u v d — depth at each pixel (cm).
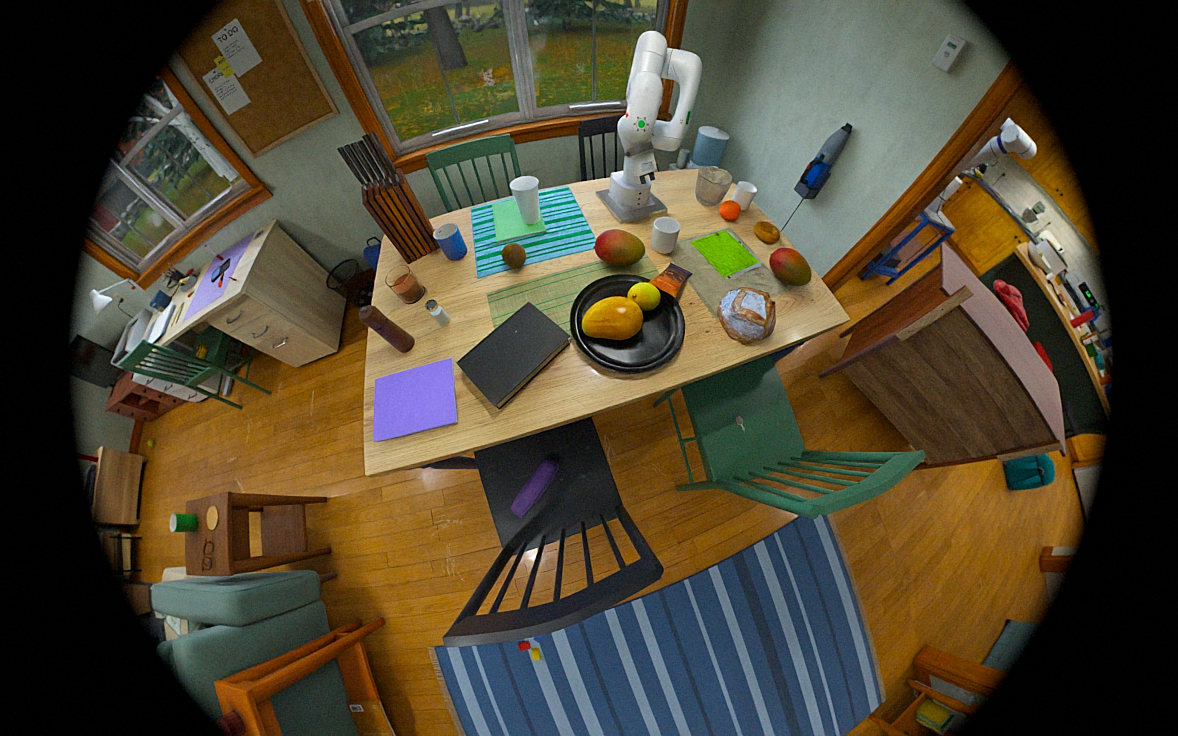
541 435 84.8
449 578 99.8
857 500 37.7
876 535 101.5
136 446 100.3
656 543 108.1
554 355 63.5
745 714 70.1
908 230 222.5
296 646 54.7
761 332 61.8
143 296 75.5
